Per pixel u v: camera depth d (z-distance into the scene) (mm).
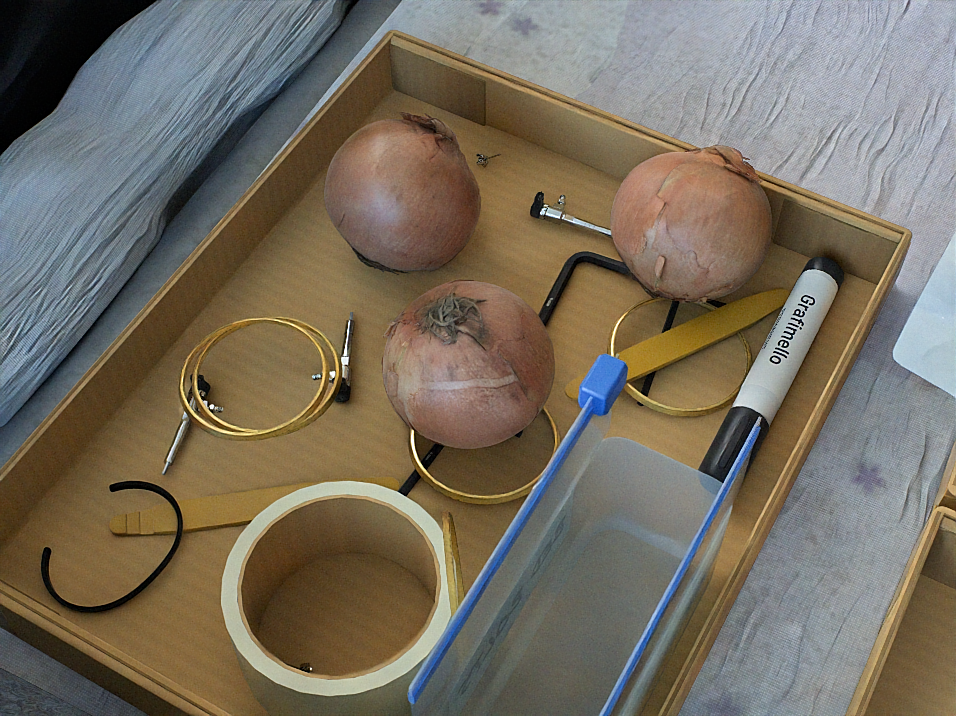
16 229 743
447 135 653
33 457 595
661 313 673
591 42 790
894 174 730
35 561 598
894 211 716
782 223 685
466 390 571
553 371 597
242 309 676
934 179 728
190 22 831
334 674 568
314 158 714
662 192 628
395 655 572
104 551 601
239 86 844
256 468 624
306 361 658
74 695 568
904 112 755
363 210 637
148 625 581
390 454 628
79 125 798
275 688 522
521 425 591
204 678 567
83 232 754
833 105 759
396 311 675
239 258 687
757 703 564
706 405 642
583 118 704
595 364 514
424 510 557
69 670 574
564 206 713
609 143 708
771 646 578
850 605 589
